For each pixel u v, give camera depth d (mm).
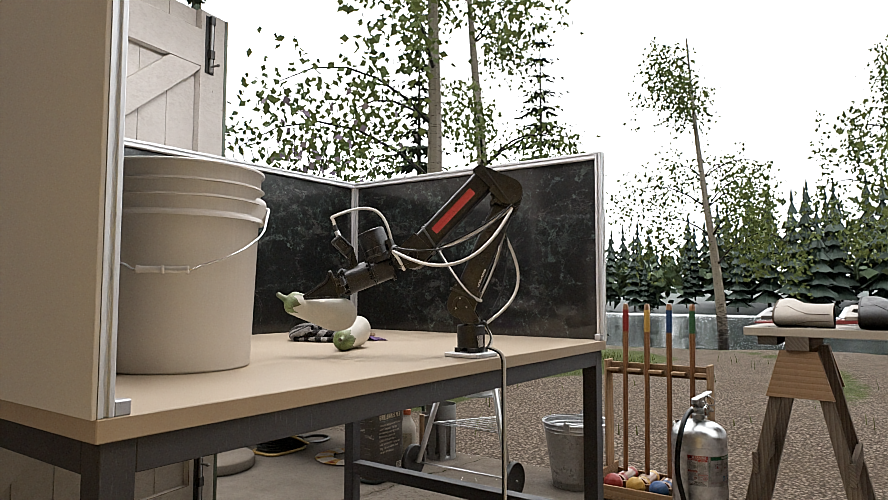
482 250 1291
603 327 1881
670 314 2605
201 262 1114
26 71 849
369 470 2326
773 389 2147
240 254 1176
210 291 1123
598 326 1888
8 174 864
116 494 730
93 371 705
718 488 2101
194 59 2186
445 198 2262
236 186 1164
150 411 757
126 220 1094
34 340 791
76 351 728
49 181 792
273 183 2195
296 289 2259
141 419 747
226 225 1146
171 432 787
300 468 3095
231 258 1156
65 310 749
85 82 752
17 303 825
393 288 2377
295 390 934
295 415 945
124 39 748
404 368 1186
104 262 719
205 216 1119
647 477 2592
